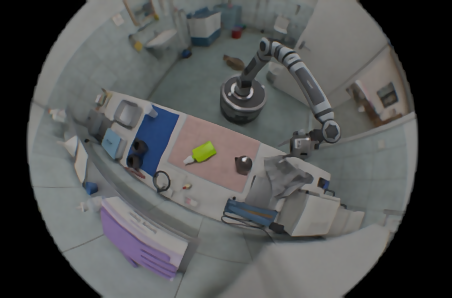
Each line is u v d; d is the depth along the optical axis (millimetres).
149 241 117
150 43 977
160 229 167
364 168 406
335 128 242
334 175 790
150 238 126
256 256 294
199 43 1905
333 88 994
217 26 1710
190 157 601
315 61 856
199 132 670
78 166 185
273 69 1737
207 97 1694
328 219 364
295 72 335
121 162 622
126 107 708
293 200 509
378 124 1538
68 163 154
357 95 1950
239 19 2069
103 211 111
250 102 1197
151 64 1348
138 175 588
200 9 1210
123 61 827
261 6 1385
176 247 136
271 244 52
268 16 1656
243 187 610
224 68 1830
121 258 84
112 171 455
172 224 369
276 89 1756
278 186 558
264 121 1625
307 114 1676
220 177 620
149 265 96
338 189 657
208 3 1266
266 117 1639
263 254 50
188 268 170
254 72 736
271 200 546
